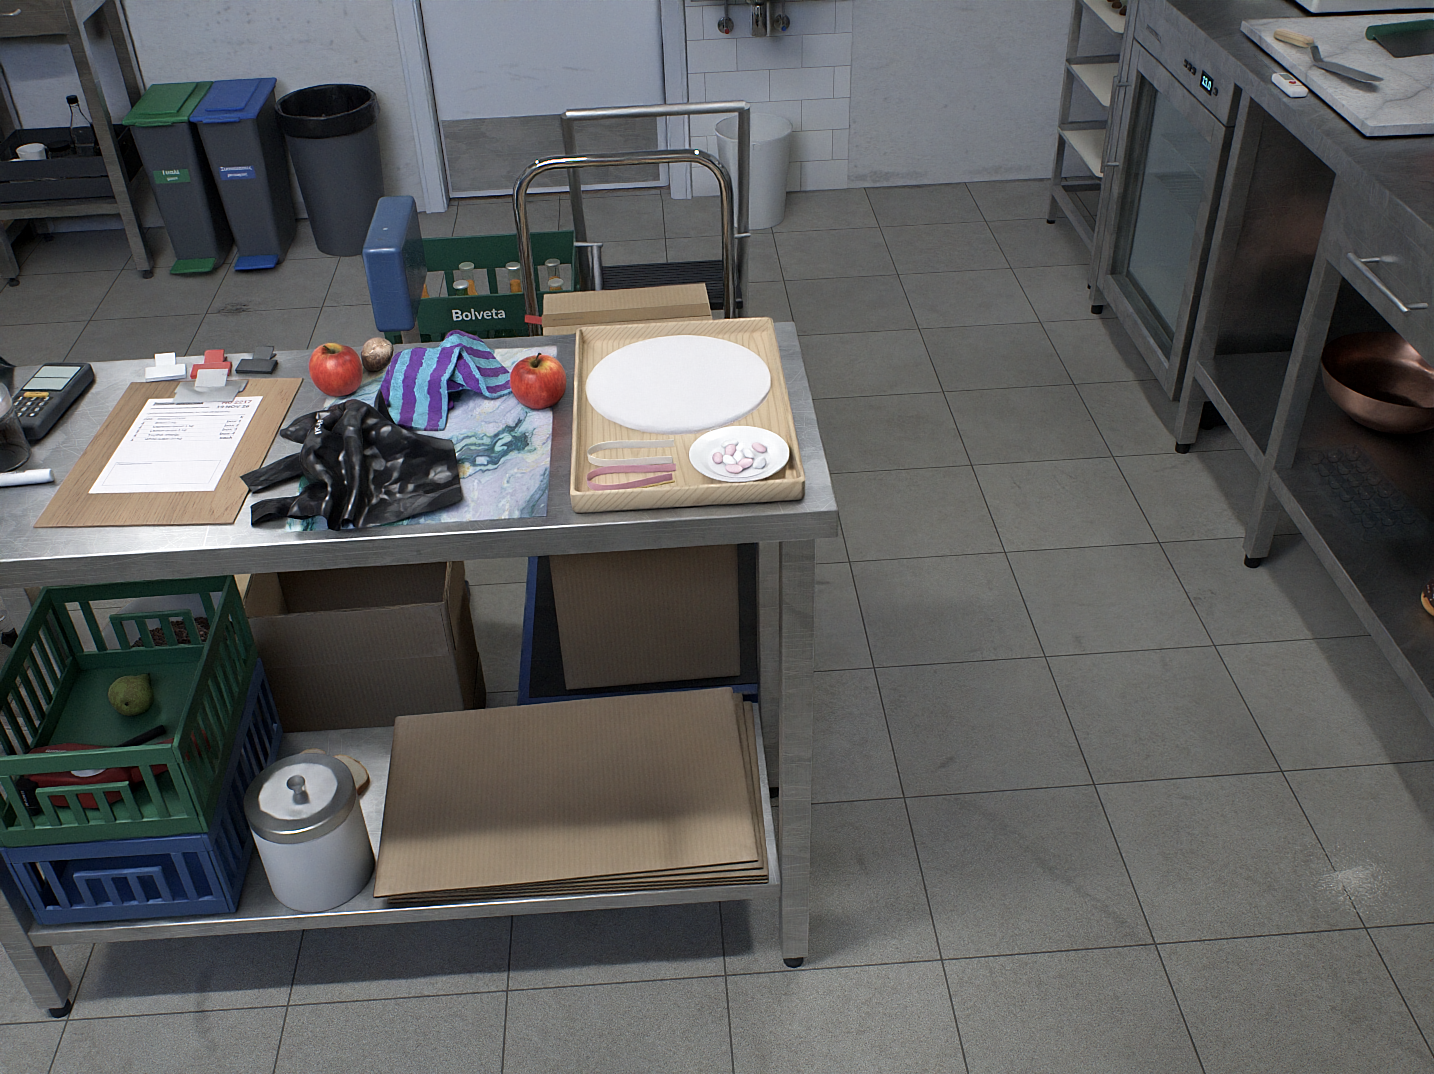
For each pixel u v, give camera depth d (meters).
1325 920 2.106
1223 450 3.154
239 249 4.068
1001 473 3.107
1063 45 4.200
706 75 4.188
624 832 1.984
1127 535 2.907
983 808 2.311
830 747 2.436
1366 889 2.150
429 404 1.691
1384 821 2.259
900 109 4.291
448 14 4.105
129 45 3.976
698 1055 1.956
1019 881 2.186
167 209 3.969
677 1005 2.023
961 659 2.611
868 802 2.330
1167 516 2.956
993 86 4.264
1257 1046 1.938
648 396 1.700
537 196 4.465
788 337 1.833
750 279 3.932
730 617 2.265
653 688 2.327
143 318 3.858
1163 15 2.972
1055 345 3.570
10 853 1.827
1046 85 4.272
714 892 1.951
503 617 2.754
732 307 2.626
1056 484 3.066
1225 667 2.570
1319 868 2.186
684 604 2.239
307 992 2.060
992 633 2.668
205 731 1.857
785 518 1.517
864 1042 1.964
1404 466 2.645
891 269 3.956
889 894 2.174
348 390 1.726
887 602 2.754
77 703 2.035
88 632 2.756
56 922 1.917
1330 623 2.660
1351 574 2.386
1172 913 2.126
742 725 2.162
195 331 3.785
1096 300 3.668
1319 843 2.227
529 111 4.297
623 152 2.444
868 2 4.087
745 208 2.802
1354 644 2.609
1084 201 4.300
